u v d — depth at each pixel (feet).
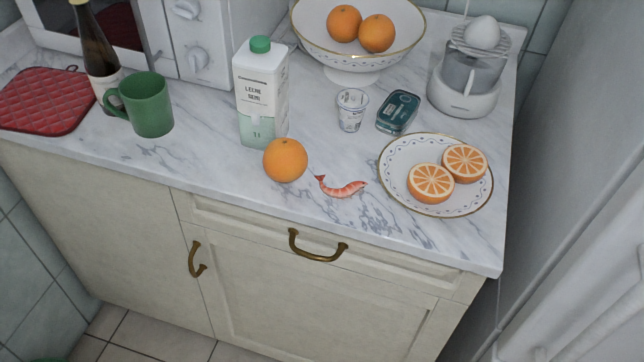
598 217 1.879
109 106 2.768
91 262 4.268
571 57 2.847
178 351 4.967
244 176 2.670
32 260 4.021
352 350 3.904
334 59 2.848
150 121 2.725
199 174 2.667
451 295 2.847
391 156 2.766
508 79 3.361
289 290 3.468
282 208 2.538
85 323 5.030
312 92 3.181
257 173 2.689
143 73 2.763
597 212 1.983
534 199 2.823
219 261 3.526
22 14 3.139
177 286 4.056
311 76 3.296
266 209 2.585
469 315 3.749
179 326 4.797
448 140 2.855
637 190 1.630
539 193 2.755
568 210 2.224
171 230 3.349
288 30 3.664
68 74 3.147
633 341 2.204
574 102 2.563
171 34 2.868
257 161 2.749
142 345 4.994
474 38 2.737
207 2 2.621
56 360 3.918
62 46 3.245
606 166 1.933
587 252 1.906
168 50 2.970
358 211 2.539
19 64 3.257
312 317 3.681
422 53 3.531
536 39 3.511
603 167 1.960
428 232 2.467
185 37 2.851
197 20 2.732
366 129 2.963
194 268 3.690
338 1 3.353
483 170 2.572
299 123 2.976
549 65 3.334
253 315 4.013
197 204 3.038
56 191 3.462
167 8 2.736
